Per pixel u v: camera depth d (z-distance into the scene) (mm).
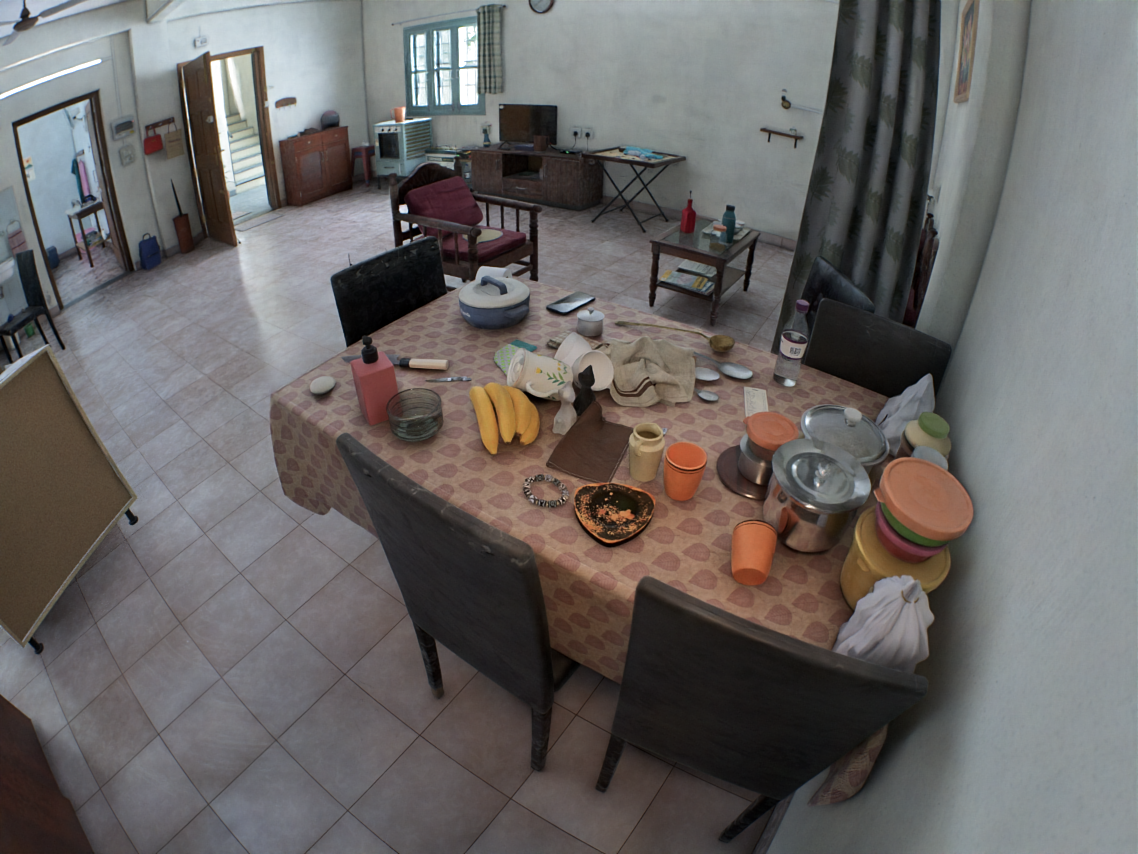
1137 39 263
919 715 639
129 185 4030
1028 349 717
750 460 997
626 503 968
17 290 3317
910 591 592
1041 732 311
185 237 4673
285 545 1825
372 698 1399
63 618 1418
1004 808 299
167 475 2082
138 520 1855
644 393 1228
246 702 1330
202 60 3475
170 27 3467
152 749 1137
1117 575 293
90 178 5106
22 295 3388
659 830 1123
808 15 3170
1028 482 584
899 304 1683
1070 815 207
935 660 690
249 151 7551
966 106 1934
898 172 1376
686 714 800
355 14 5262
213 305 3547
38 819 668
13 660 1214
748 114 4001
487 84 5021
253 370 2773
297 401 1223
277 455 1290
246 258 4364
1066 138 576
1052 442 533
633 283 3645
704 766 909
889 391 1308
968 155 1168
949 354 1170
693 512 969
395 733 1320
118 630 1436
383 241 4423
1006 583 546
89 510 1501
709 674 671
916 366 1237
